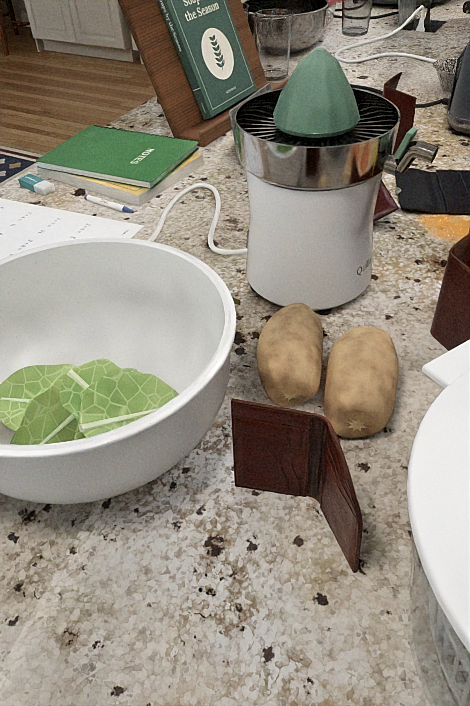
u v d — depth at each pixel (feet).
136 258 1.831
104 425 1.533
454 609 0.817
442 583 0.844
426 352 1.955
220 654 1.278
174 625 1.329
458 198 2.667
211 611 1.348
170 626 1.327
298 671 1.246
